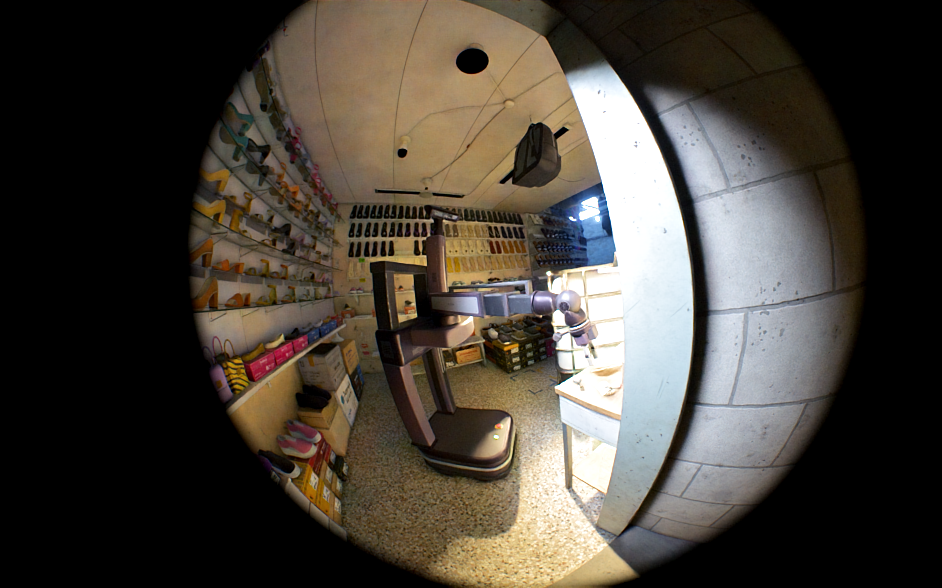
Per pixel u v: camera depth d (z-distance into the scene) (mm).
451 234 2632
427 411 1171
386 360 607
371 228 2012
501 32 513
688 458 165
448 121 1128
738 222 192
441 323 783
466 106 1024
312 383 570
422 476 468
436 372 947
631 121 267
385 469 412
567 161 1909
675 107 246
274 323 412
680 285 227
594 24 322
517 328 2678
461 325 831
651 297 266
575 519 245
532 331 2400
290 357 390
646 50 240
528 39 573
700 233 255
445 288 1025
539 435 946
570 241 4001
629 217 297
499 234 3125
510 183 2323
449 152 1507
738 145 163
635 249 291
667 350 233
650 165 255
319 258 1129
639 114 250
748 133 137
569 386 550
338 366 895
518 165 1163
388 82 619
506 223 3206
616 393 450
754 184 155
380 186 1725
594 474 452
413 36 398
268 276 395
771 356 110
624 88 259
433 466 524
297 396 338
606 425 386
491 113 1139
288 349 396
